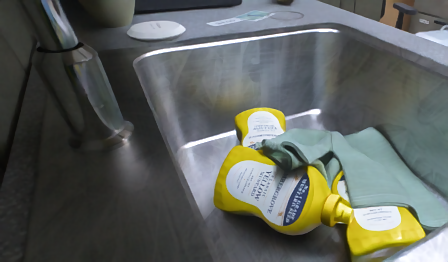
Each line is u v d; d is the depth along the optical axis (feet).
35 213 0.669
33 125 0.968
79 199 0.713
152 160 0.838
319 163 1.313
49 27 0.691
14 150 0.863
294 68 2.004
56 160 0.818
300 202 1.203
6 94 1.023
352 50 1.891
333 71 2.081
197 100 1.768
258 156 1.343
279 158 1.294
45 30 0.692
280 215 1.234
